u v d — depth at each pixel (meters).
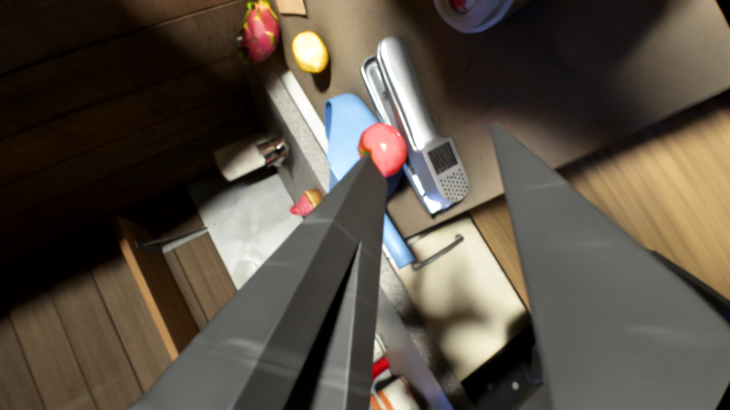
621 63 0.162
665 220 0.330
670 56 0.144
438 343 0.637
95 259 1.079
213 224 1.176
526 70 0.212
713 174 0.276
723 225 0.286
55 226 0.972
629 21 0.151
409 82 0.307
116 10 0.516
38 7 0.448
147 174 0.996
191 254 1.138
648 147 0.313
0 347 0.961
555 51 0.189
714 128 0.261
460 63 0.260
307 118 0.721
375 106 0.344
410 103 0.310
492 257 0.708
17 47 0.479
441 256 0.688
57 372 0.974
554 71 0.195
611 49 0.163
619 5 0.151
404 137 0.323
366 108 0.440
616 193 0.364
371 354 0.065
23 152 0.663
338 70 0.476
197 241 1.154
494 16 0.171
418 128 0.316
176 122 0.850
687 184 0.298
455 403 0.574
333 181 0.410
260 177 1.255
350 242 0.060
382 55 0.295
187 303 1.093
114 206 1.058
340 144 0.407
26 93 0.553
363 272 0.063
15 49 0.480
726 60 0.126
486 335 0.658
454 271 0.684
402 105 0.311
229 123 0.991
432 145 0.315
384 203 0.072
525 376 0.650
